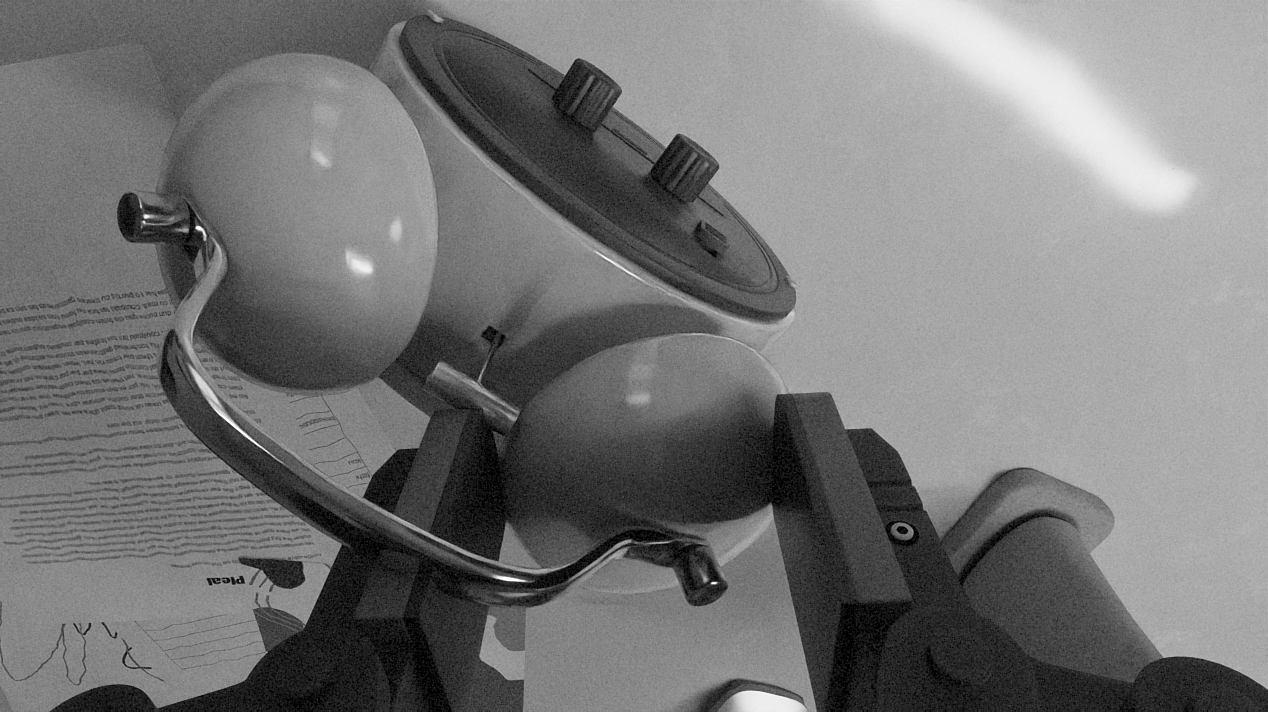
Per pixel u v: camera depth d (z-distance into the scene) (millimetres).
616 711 427
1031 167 259
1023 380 304
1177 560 355
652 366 98
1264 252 272
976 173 261
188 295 80
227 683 422
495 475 104
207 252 87
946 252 277
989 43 239
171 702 435
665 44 242
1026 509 324
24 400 321
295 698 60
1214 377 301
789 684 410
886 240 275
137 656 413
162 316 298
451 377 98
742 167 262
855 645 69
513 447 103
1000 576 322
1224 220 267
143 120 259
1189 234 270
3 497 352
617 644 396
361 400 318
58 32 244
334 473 338
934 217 270
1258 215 265
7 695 434
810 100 250
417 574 74
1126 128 251
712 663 402
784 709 402
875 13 235
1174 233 270
